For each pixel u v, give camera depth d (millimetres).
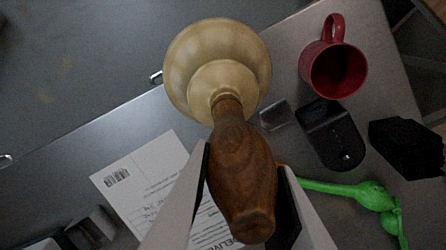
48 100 1506
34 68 1460
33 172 627
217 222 628
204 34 203
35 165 621
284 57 518
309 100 537
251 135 107
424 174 425
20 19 1393
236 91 169
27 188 640
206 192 609
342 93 452
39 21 1389
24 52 1440
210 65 171
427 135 442
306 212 85
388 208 533
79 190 632
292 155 572
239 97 168
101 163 608
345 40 502
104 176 615
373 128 525
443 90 1349
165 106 561
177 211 68
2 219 670
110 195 628
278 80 531
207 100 171
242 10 1309
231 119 123
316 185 562
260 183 88
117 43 1393
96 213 618
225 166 94
